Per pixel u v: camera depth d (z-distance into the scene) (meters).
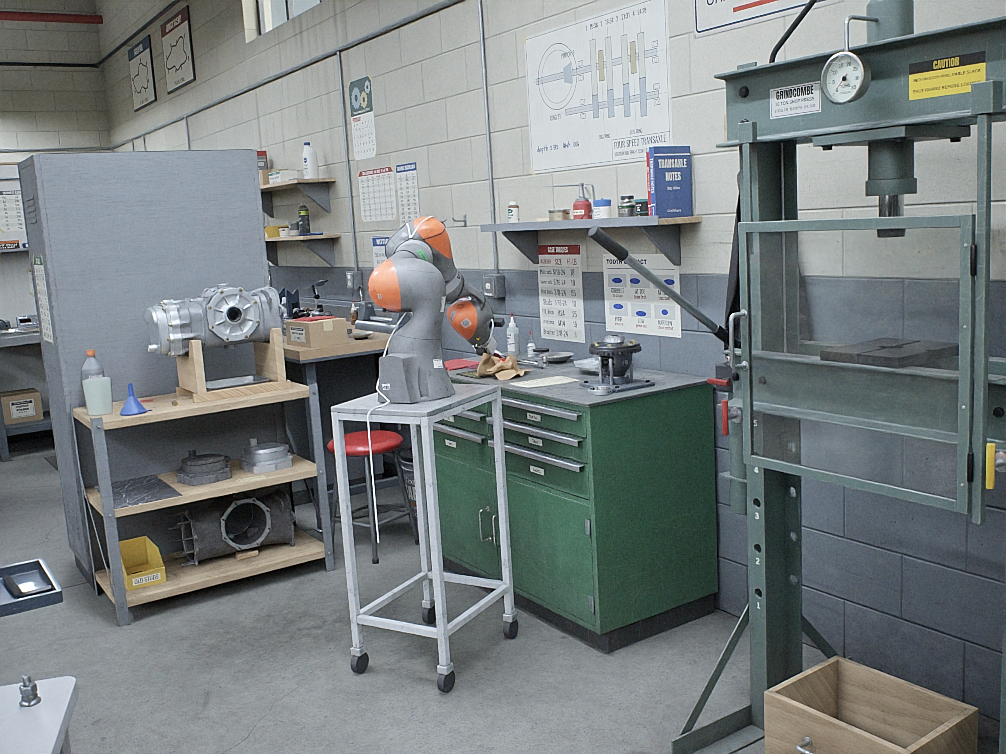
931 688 2.829
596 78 3.689
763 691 2.668
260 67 6.498
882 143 2.160
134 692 3.165
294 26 5.945
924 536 2.782
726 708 2.838
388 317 5.356
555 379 3.547
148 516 4.207
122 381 4.091
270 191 6.629
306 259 6.290
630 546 3.239
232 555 4.164
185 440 4.264
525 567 3.529
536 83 4.004
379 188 5.299
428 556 3.538
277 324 4.093
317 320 4.689
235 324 3.978
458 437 3.804
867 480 2.180
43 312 4.134
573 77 3.802
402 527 4.733
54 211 3.878
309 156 5.717
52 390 4.231
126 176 4.017
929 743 2.169
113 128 10.158
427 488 2.940
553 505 3.324
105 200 3.981
